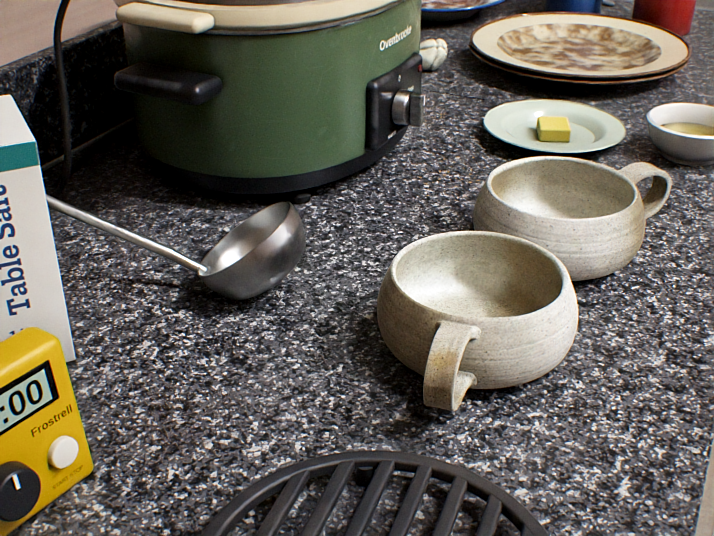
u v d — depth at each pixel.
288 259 0.642
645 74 1.022
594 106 1.019
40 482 0.471
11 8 0.821
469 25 1.293
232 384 0.588
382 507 0.496
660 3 1.217
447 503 0.474
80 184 0.843
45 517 0.489
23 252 0.557
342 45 0.748
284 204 0.679
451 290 0.661
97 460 0.527
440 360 0.518
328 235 0.760
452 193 0.829
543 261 0.626
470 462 0.526
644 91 1.061
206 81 0.715
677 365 0.606
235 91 0.735
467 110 1.007
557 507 0.496
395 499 0.501
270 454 0.532
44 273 0.570
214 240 0.752
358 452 0.507
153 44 0.745
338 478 0.490
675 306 0.668
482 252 0.653
